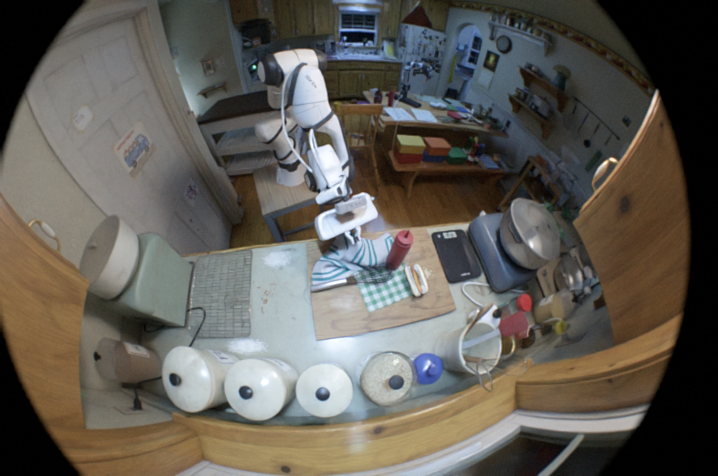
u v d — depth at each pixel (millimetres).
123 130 519
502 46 1285
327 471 240
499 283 600
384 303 624
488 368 374
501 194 2216
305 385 375
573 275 645
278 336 587
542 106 1089
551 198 1421
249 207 2055
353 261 660
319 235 590
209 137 1683
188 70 1474
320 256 713
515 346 427
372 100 1880
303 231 1890
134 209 675
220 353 471
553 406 167
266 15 1521
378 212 2006
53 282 96
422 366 453
